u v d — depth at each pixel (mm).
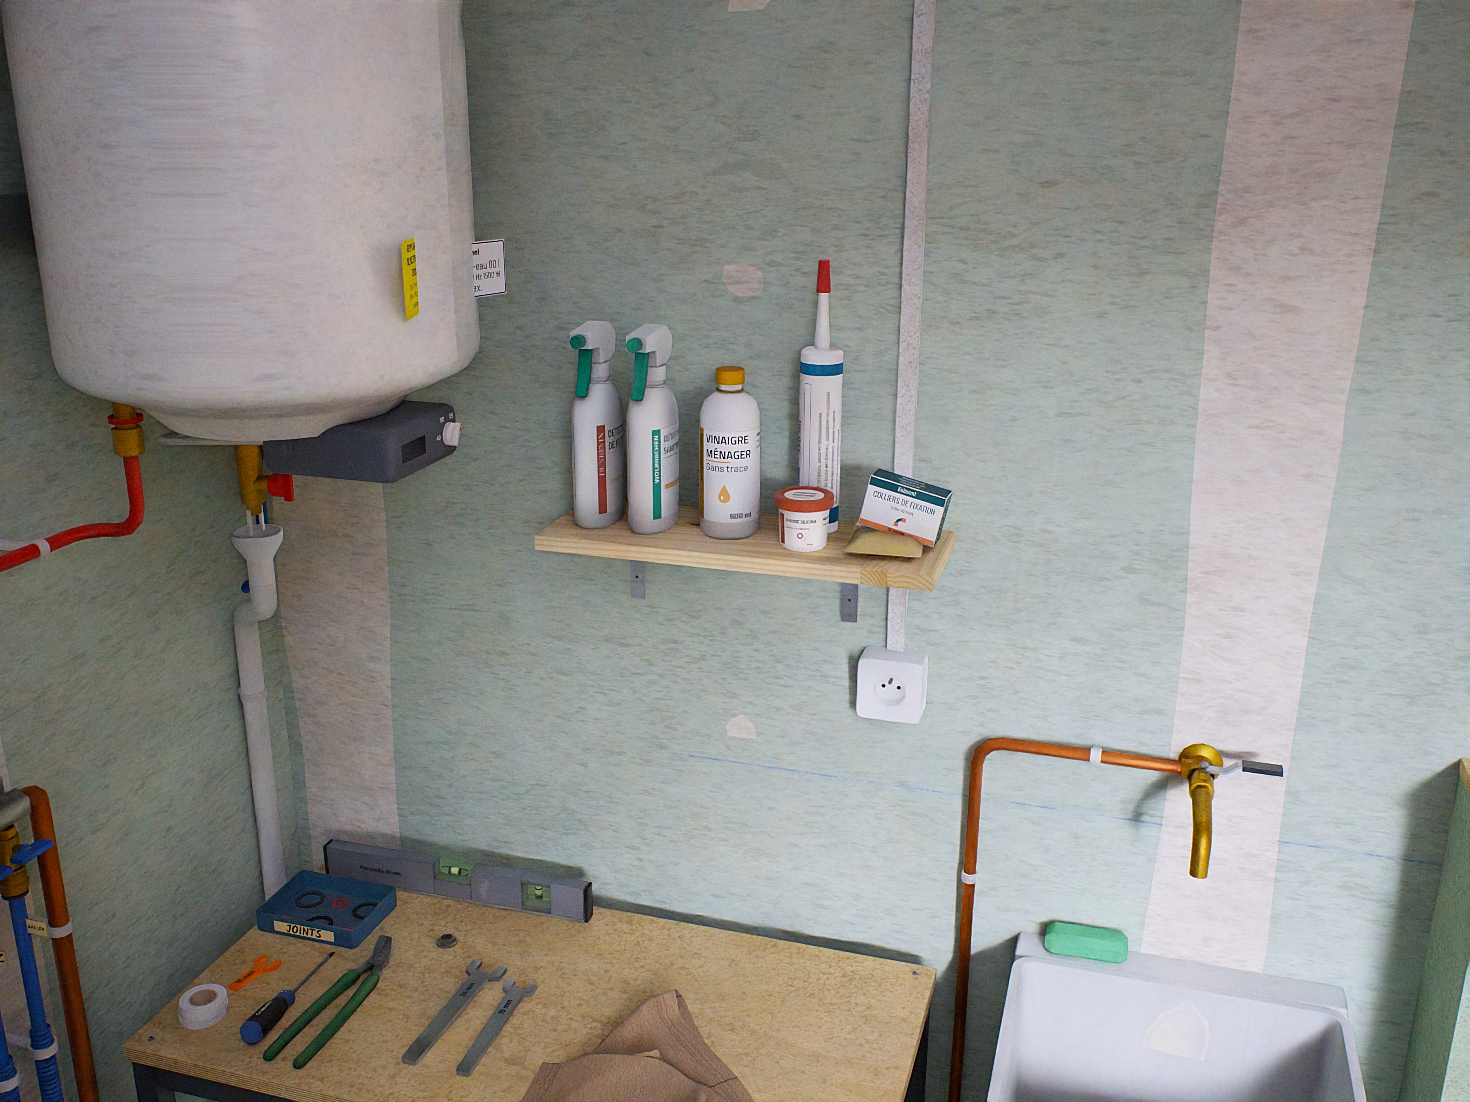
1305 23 1372
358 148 1288
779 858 1844
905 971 1751
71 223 1283
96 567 1620
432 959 1770
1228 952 1693
